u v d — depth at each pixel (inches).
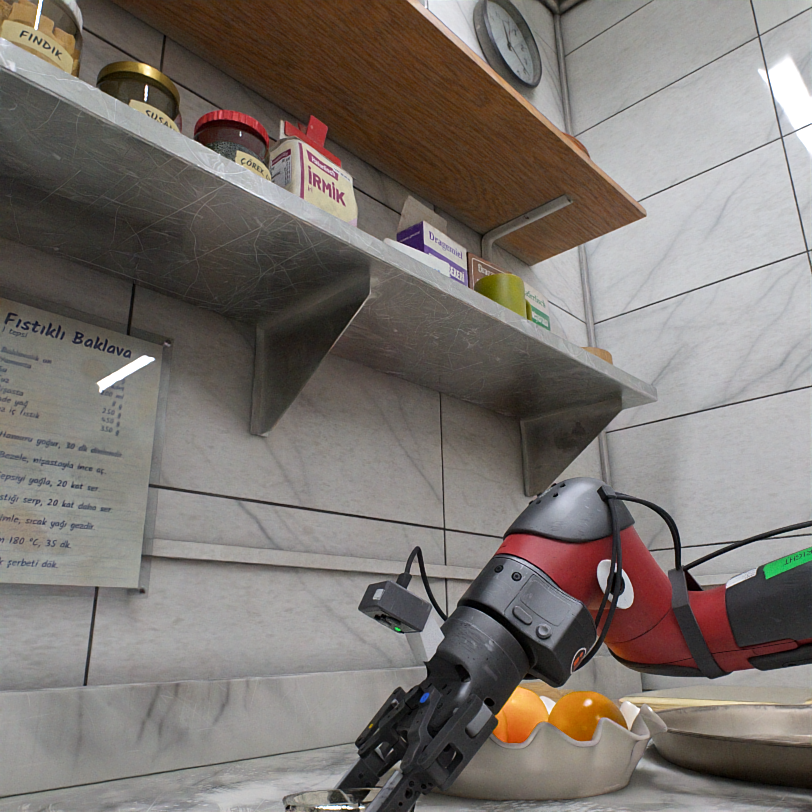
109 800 24.39
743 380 60.96
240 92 44.02
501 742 22.44
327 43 41.29
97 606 30.54
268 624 36.60
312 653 38.20
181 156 26.30
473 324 40.57
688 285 66.49
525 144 50.06
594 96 79.55
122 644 30.93
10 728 25.70
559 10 85.23
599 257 74.20
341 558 40.59
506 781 23.10
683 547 61.40
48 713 26.72
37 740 26.24
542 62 80.05
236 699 32.50
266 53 41.91
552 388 51.25
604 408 54.09
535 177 53.67
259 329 40.51
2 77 22.36
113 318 34.22
